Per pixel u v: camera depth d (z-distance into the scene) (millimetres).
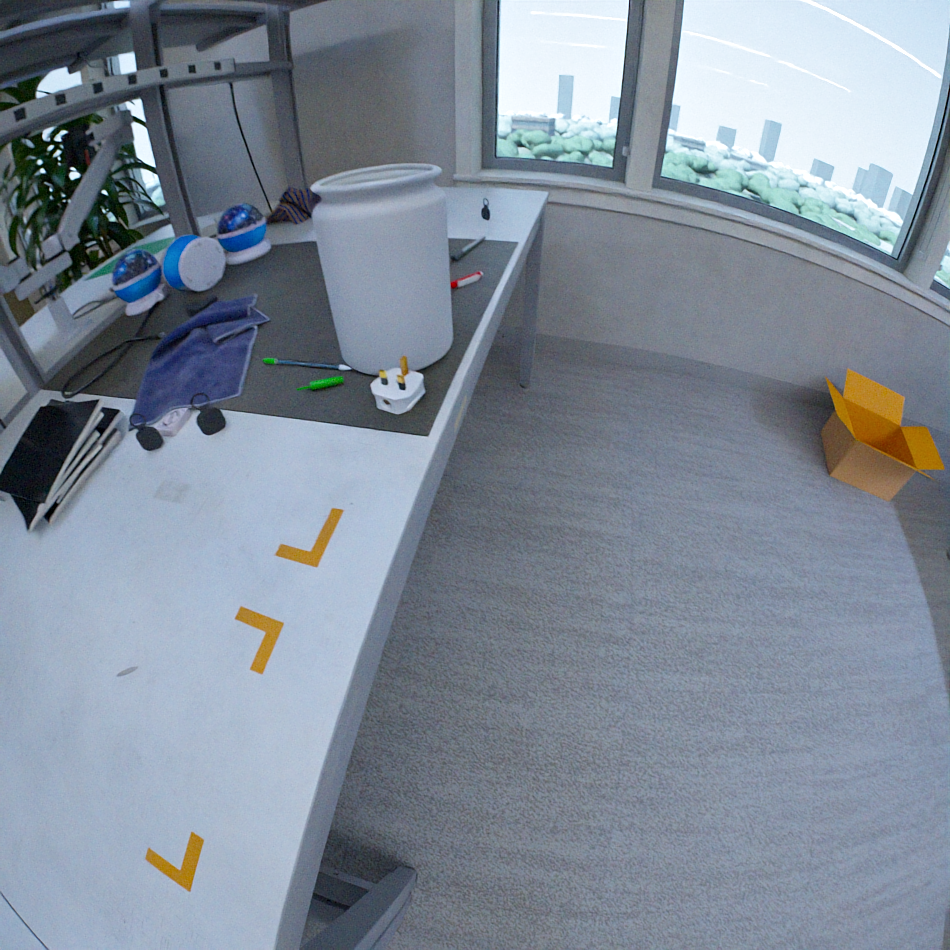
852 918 383
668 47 873
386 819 733
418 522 387
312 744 212
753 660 991
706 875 606
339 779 242
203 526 317
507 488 1406
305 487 351
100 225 1086
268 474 359
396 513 335
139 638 240
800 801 692
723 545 1257
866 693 861
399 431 396
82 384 479
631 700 944
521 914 581
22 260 417
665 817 730
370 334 407
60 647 216
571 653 1036
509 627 1086
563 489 1407
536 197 1107
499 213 950
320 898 436
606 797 779
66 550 281
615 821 735
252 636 257
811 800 685
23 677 184
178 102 1074
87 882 92
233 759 196
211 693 224
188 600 269
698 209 1275
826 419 1734
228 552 302
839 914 411
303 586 287
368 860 656
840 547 1232
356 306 383
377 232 325
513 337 1585
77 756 161
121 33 324
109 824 135
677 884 603
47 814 115
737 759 807
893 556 1188
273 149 1323
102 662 219
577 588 1165
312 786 194
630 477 1448
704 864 628
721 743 843
